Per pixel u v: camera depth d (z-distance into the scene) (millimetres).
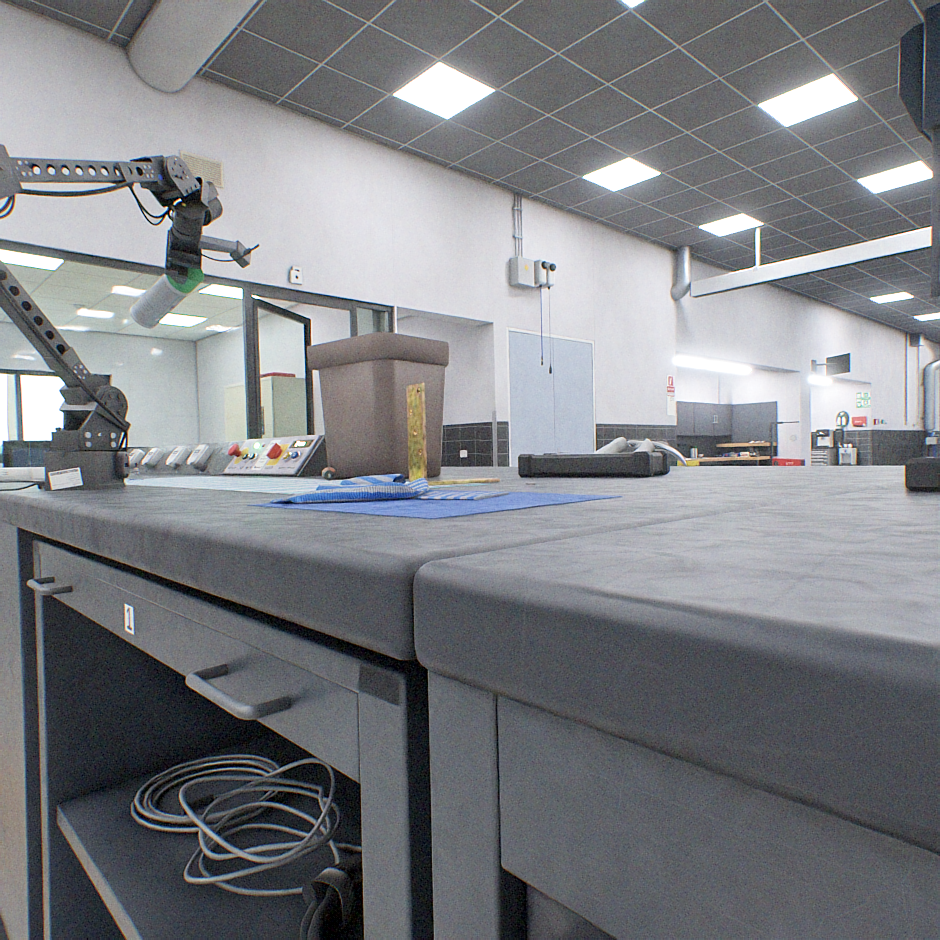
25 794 1077
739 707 185
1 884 1359
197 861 864
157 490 1070
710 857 207
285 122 5416
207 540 464
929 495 605
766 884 195
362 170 5918
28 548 1074
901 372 16907
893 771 158
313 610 358
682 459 1666
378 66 4860
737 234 8858
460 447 7500
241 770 1102
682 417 12229
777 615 187
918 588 219
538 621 239
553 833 254
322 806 842
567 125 5783
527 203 7396
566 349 7888
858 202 7840
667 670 201
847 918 179
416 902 355
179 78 4620
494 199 7044
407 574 304
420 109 5465
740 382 13424
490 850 279
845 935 180
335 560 342
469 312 6806
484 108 5473
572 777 246
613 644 215
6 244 4186
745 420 13351
